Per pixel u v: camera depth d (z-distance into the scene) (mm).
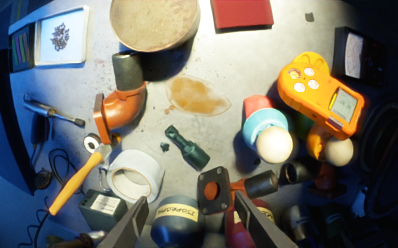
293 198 385
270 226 72
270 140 201
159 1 188
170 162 361
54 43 261
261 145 208
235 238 314
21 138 424
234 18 237
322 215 375
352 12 210
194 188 384
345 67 226
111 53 280
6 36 1011
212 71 285
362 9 810
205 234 443
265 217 81
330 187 293
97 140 335
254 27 251
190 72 288
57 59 281
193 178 373
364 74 224
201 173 357
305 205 388
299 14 233
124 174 385
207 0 239
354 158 305
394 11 697
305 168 290
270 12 227
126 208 420
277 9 235
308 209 379
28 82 308
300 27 242
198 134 331
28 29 248
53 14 231
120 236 68
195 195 393
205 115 316
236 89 294
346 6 208
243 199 107
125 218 85
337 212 354
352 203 396
